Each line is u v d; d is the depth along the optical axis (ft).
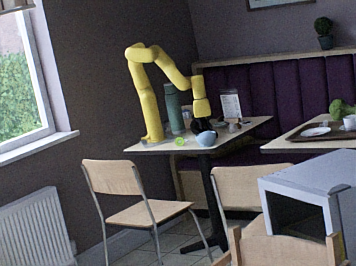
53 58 15.602
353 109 14.076
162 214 14.221
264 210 10.471
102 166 13.843
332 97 16.566
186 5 18.859
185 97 18.755
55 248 15.132
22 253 14.469
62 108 15.867
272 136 17.796
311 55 16.572
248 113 18.087
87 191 16.221
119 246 16.818
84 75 16.224
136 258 16.520
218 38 18.663
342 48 16.249
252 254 8.172
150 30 17.837
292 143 13.427
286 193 9.827
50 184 15.446
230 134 15.113
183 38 18.744
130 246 17.082
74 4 16.031
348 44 16.569
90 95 16.347
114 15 16.940
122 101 17.086
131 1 17.364
